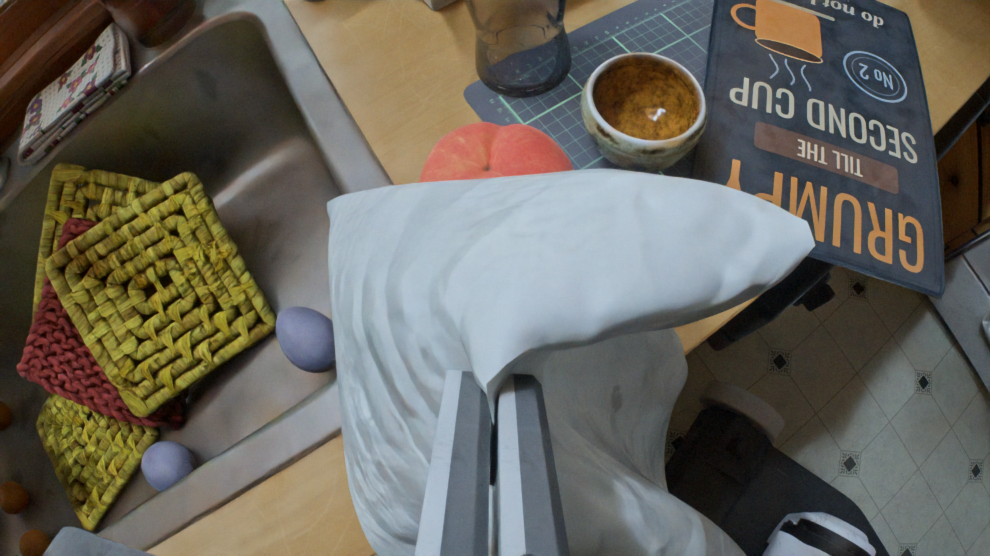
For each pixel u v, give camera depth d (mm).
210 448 461
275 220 546
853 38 316
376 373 150
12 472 465
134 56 403
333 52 361
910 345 1068
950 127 334
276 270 523
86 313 386
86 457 451
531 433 79
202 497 250
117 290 401
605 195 104
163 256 429
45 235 382
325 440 258
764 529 835
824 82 303
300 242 532
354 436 187
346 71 352
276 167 570
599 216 98
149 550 243
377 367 147
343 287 172
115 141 426
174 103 445
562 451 132
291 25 375
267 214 550
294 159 571
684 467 884
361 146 320
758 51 317
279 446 259
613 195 103
